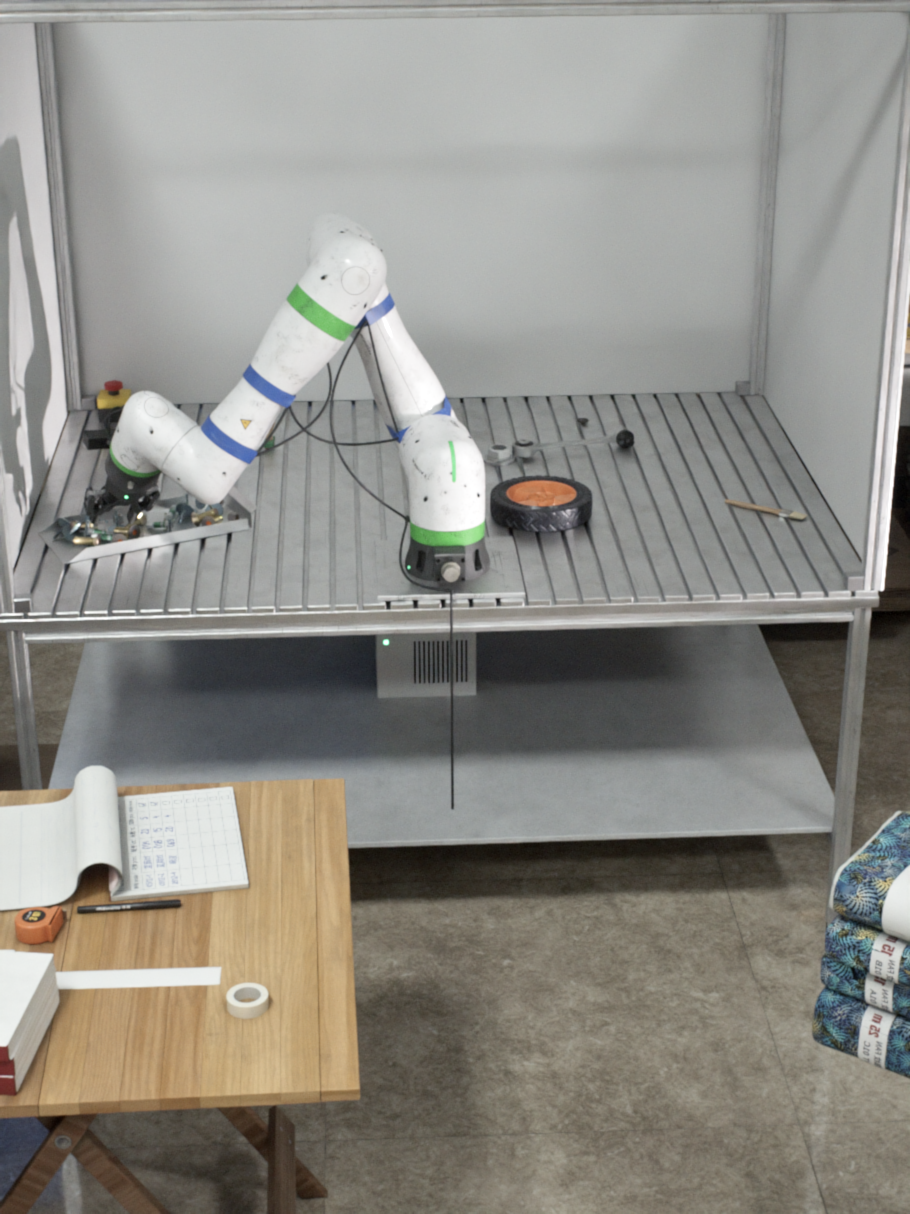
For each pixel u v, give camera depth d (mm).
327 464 4296
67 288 4499
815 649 5181
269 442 4375
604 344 4651
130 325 4571
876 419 3574
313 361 3525
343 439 4435
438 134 4437
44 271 4305
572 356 4659
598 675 4541
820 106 4058
